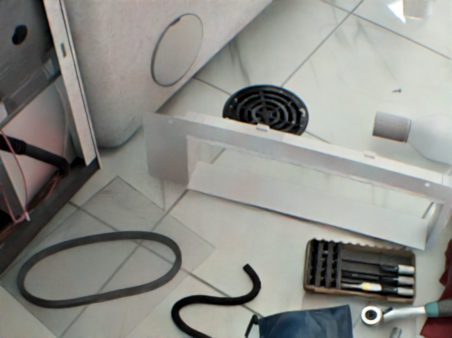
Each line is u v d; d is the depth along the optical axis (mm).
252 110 1017
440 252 910
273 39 1090
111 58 811
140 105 929
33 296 854
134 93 899
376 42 1094
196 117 877
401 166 849
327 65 1064
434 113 1024
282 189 945
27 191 863
